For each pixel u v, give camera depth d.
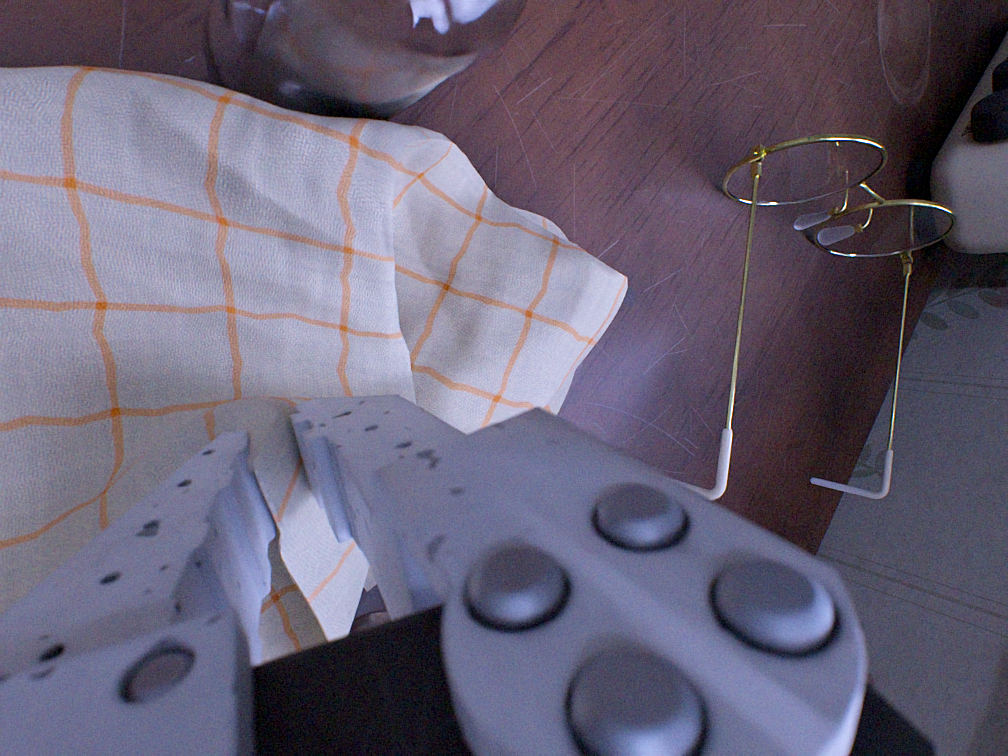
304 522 0.095
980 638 0.258
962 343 0.353
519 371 0.141
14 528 0.096
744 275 0.189
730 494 0.254
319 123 0.095
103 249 0.100
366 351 0.130
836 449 0.312
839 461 0.315
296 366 0.127
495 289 0.144
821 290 0.284
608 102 0.188
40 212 0.094
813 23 0.256
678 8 0.203
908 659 0.270
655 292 0.211
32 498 0.100
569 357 0.151
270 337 0.123
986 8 0.383
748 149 0.236
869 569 0.306
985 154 0.289
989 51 0.394
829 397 0.300
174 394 0.117
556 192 0.179
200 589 0.058
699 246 0.224
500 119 0.165
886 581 0.297
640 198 0.202
